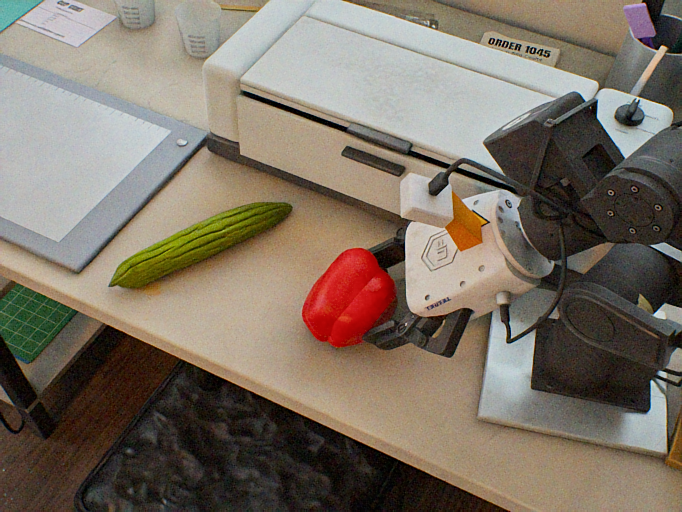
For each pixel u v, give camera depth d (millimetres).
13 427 1467
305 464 966
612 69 961
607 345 620
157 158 876
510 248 619
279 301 775
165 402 1018
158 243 772
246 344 744
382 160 754
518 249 627
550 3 1037
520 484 670
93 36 1016
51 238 801
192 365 1054
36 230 807
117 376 1539
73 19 1035
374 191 799
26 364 1394
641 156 527
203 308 767
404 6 1081
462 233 623
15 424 1470
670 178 508
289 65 791
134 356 1568
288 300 776
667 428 696
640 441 687
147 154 878
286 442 993
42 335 1428
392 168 748
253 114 794
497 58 809
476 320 770
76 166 863
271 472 961
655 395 715
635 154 535
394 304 737
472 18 1070
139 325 753
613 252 637
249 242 819
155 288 779
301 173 831
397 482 1173
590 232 585
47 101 925
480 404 704
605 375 692
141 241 815
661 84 922
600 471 679
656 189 506
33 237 802
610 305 593
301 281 791
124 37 1018
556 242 603
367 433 695
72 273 787
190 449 984
